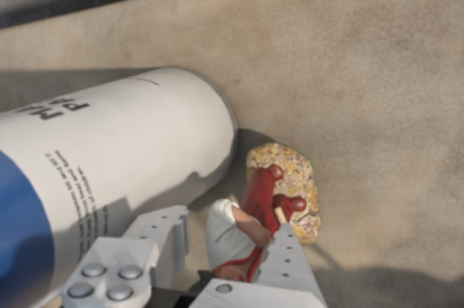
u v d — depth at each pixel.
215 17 0.311
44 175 0.198
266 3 0.299
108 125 0.236
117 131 0.238
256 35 0.305
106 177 0.221
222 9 0.309
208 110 0.298
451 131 0.282
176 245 0.227
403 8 0.277
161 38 0.325
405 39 0.280
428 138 0.287
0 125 0.207
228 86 0.318
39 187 0.194
